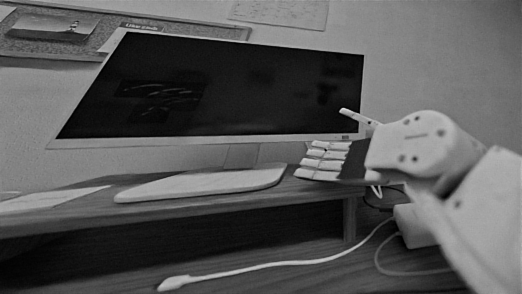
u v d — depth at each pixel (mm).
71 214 213
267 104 377
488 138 692
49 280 211
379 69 666
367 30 712
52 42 431
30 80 408
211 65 374
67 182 372
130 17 494
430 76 719
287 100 391
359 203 401
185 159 434
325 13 682
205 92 355
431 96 687
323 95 416
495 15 980
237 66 387
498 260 96
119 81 325
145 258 244
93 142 290
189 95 346
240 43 405
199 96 350
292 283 208
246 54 400
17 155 366
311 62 435
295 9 653
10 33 413
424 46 764
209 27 541
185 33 517
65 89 419
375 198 426
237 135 345
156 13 527
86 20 462
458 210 124
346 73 450
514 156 127
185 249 261
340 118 408
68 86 422
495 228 105
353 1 743
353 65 463
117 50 339
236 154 374
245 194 270
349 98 430
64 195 258
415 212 322
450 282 210
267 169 365
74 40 444
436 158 144
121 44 344
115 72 327
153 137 312
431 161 144
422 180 158
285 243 274
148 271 224
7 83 397
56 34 436
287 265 233
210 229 307
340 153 304
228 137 340
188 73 358
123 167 401
